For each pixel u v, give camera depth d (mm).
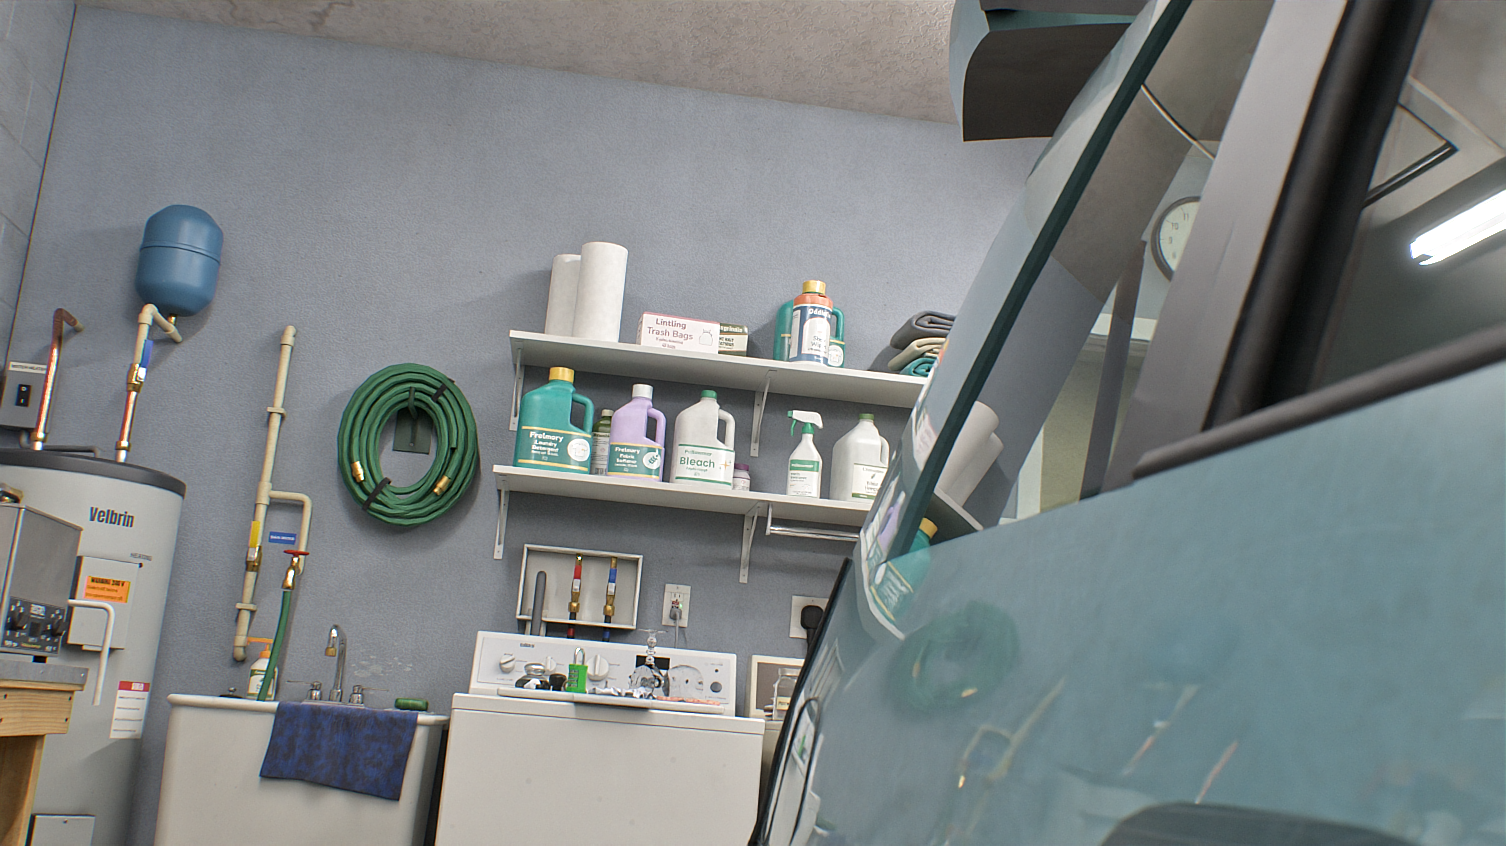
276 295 4068
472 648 3951
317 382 4036
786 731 1143
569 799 3166
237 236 4086
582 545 4046
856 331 4279
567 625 3997
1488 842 238
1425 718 266
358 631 3919
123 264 4028
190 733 3269
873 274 4321
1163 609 405
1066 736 441
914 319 4026
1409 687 274
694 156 4318
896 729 680
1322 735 299
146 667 3499
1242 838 315
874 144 4404
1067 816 422
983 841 503
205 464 3951
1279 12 563
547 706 3199
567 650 3826
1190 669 373
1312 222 459
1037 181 989
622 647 3859
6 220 3841
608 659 3829
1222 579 374
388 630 3930
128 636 3424
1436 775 257
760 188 4326
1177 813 349
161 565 3538
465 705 3175
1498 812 238
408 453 4031
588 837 3156
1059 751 444
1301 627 323
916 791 610
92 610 3314
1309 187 461
